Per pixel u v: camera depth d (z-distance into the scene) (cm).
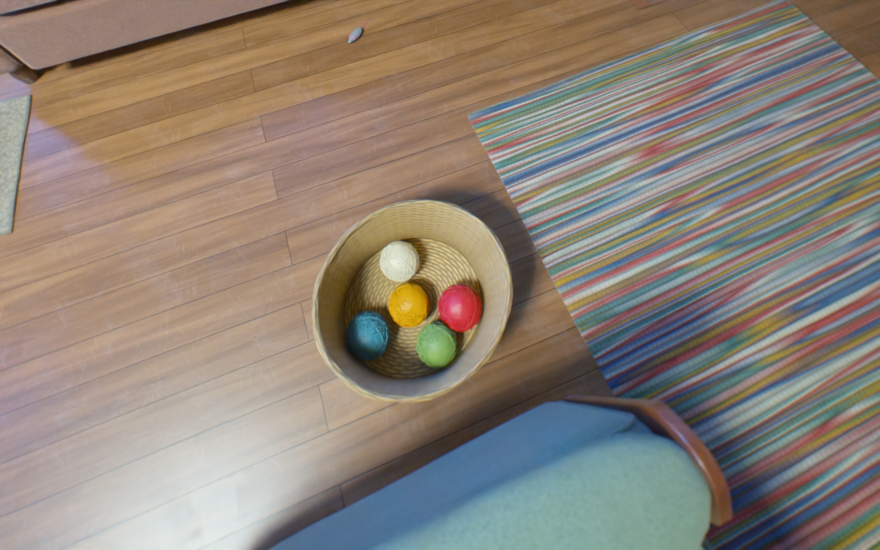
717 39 145.5
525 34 148.8
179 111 136.5
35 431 96.7
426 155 127.6
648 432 53.8
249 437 95.3
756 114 131.3
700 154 125.3
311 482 91.3
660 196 119.5
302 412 97.3
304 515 88.8
